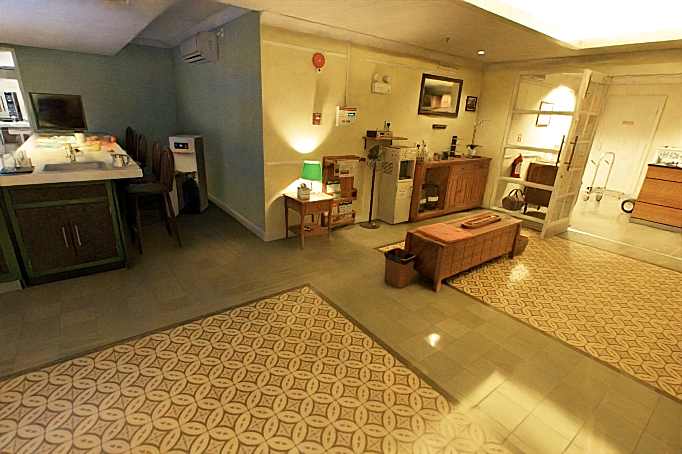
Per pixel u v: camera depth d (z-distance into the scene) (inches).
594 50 156.42
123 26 123.93
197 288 110.78
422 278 125.92
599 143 292.68
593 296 119.64
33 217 100.46
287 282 117.70
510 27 125.23
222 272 122.19
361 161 173.15
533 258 149.82
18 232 99.39
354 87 157.36
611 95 280.80
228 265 127.74
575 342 94.00
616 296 120.52
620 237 184.38
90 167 119.15
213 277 118.33
